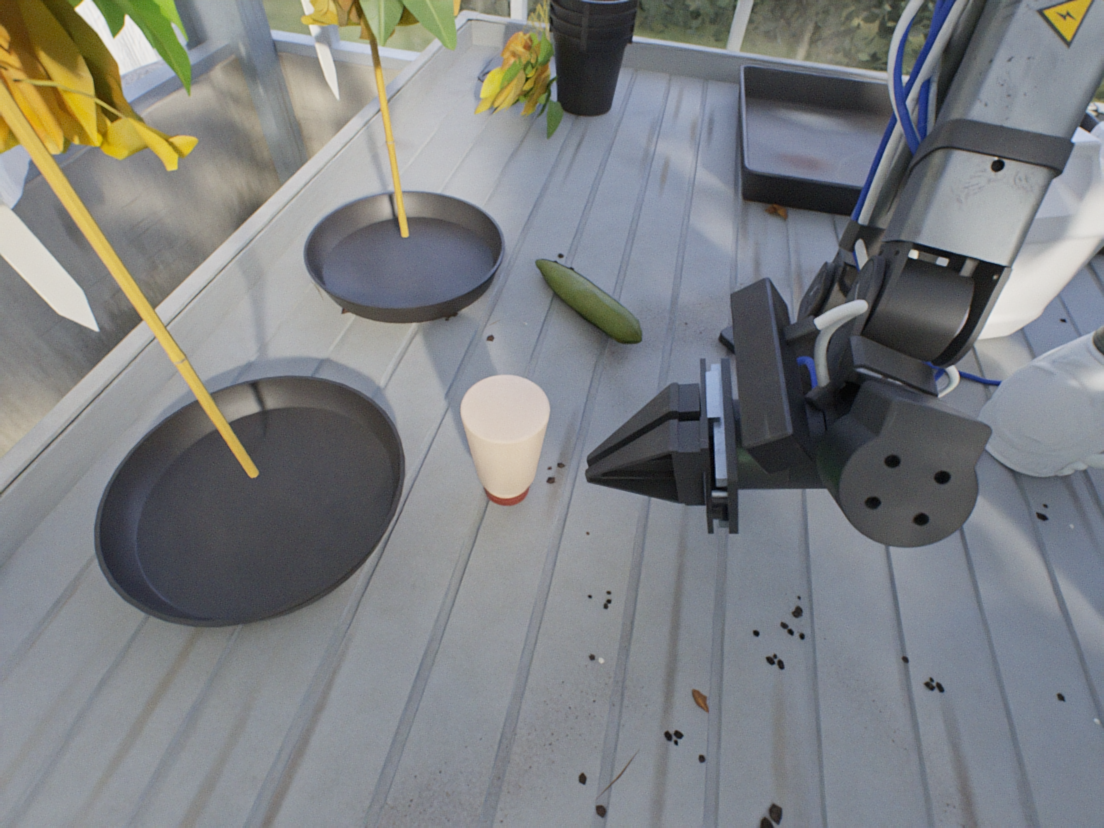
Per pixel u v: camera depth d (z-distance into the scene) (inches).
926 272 12.56
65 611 15.50
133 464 17.34
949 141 11.75
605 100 35.88
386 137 21.11
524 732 14.31
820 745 14.56
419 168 31.17
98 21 45.40
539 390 15.79
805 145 35.25
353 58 68.27
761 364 12.23
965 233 11.97
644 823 13.27
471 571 16.88
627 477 16.28
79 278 54.85
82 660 14.76
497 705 14.66
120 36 46.98
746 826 13.35
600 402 21.32
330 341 22.50
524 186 30.63
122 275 10.90
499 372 21.98
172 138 11.27
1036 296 22.66
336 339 22.64
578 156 33.04
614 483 16.69
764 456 11.44
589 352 22.95
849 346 12.93
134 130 10.74
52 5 9.65
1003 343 24.78
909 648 16.19
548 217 28.89
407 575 16.69
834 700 15.20
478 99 37.03
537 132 34.62
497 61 41.17
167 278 65.09
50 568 16.21
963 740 14.77
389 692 14.70
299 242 26.40
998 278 11.99
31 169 49.01
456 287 24.78
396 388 21.17
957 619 16.81
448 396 21.25
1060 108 11.21
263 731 13.99
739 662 15.68
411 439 19.76
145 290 62.51
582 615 16.25
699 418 14.83
